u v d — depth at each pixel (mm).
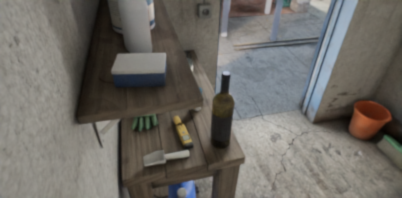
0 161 213
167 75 548
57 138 350
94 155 560
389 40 1971
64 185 353
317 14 4645
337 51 1914
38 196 272
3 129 224
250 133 2208
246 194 1745
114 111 454
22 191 241
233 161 912
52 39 385
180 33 1505
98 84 515
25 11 302
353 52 1947
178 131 981
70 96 439
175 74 552
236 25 4121
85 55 605
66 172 368
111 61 589
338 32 1880
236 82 2823
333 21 1898
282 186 1801
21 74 271
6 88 238
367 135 2130
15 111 248
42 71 329
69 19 501
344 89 2171
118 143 982
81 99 476
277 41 3654
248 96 2627
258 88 2744
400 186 1826
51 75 360
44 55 344
